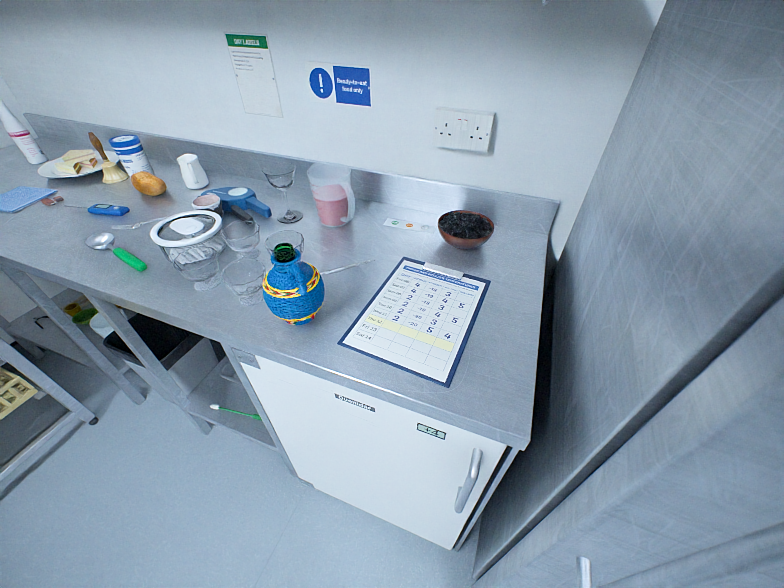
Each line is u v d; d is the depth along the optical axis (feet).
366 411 2.220
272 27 2.915
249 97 3.411
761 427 0.694
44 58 4.090
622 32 2.163
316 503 4.061
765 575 1.033
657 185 1.357
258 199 3.607
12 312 5.289
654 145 1.502
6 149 4.649
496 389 1.910
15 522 3.893
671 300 1.031
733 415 0.708
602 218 2.025
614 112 2.434
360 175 3.442
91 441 4.594
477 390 1.904
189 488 4.172
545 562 1.665
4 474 3.934
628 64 2.247
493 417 1.784
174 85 3.656
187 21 3.154
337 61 2.898
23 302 5.385
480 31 2.419
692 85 1.278
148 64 3.607
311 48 2.908
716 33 1.195
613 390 1.266
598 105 2.442
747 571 0.734
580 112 2.506
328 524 3.903
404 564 3.637
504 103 2.646
